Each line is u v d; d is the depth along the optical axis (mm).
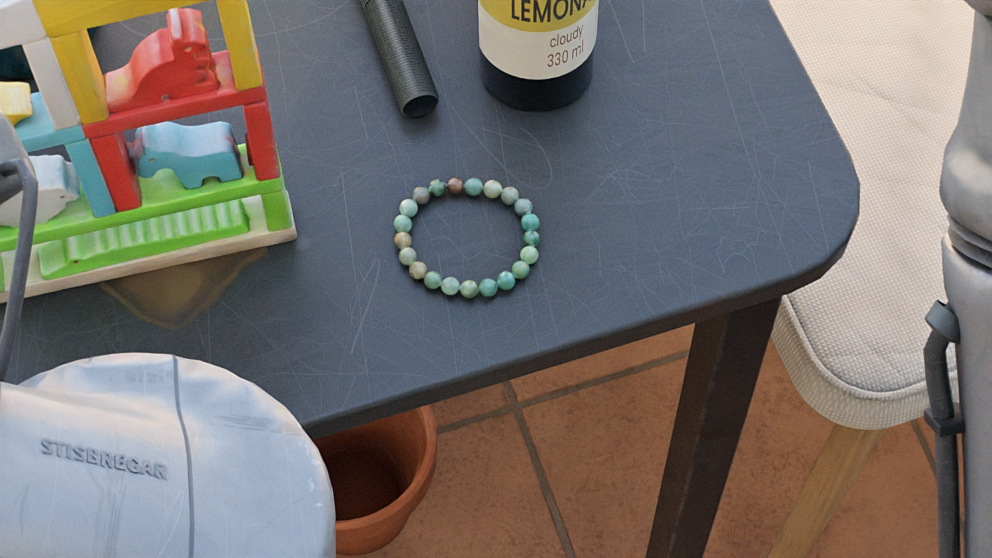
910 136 1047
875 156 1038
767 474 1434
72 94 590
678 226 719
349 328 697
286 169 735
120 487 294
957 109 1057
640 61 762
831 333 981
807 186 729
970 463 437
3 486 280
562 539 1409
